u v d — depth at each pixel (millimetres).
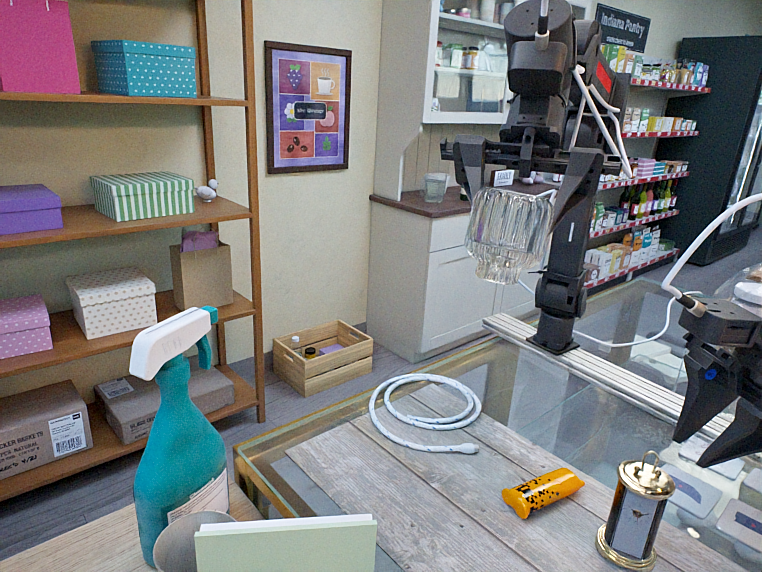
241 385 2357
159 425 522
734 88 4446
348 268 2904
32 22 1457
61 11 1501
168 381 507
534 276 3378
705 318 434
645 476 507
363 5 2465
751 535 845
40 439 1779
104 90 1740
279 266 2594
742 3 5450
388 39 2543
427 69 2401
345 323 2849
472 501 601
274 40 2228
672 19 4538
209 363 557
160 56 1669
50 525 1720
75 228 1633
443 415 758
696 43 4590
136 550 575
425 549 534
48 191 1652
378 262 2922
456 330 2962
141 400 2035
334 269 2838
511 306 3299
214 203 2071
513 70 446
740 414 451
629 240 4431
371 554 404
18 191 1628
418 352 2818
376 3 2508
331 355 2532
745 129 4447
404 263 2760
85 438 1882
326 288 2841
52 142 1811
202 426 551
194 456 543
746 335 433
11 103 1705
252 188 1929
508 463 667
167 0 1915
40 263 1898
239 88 2191
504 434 724
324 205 2664
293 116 2383
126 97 1566
